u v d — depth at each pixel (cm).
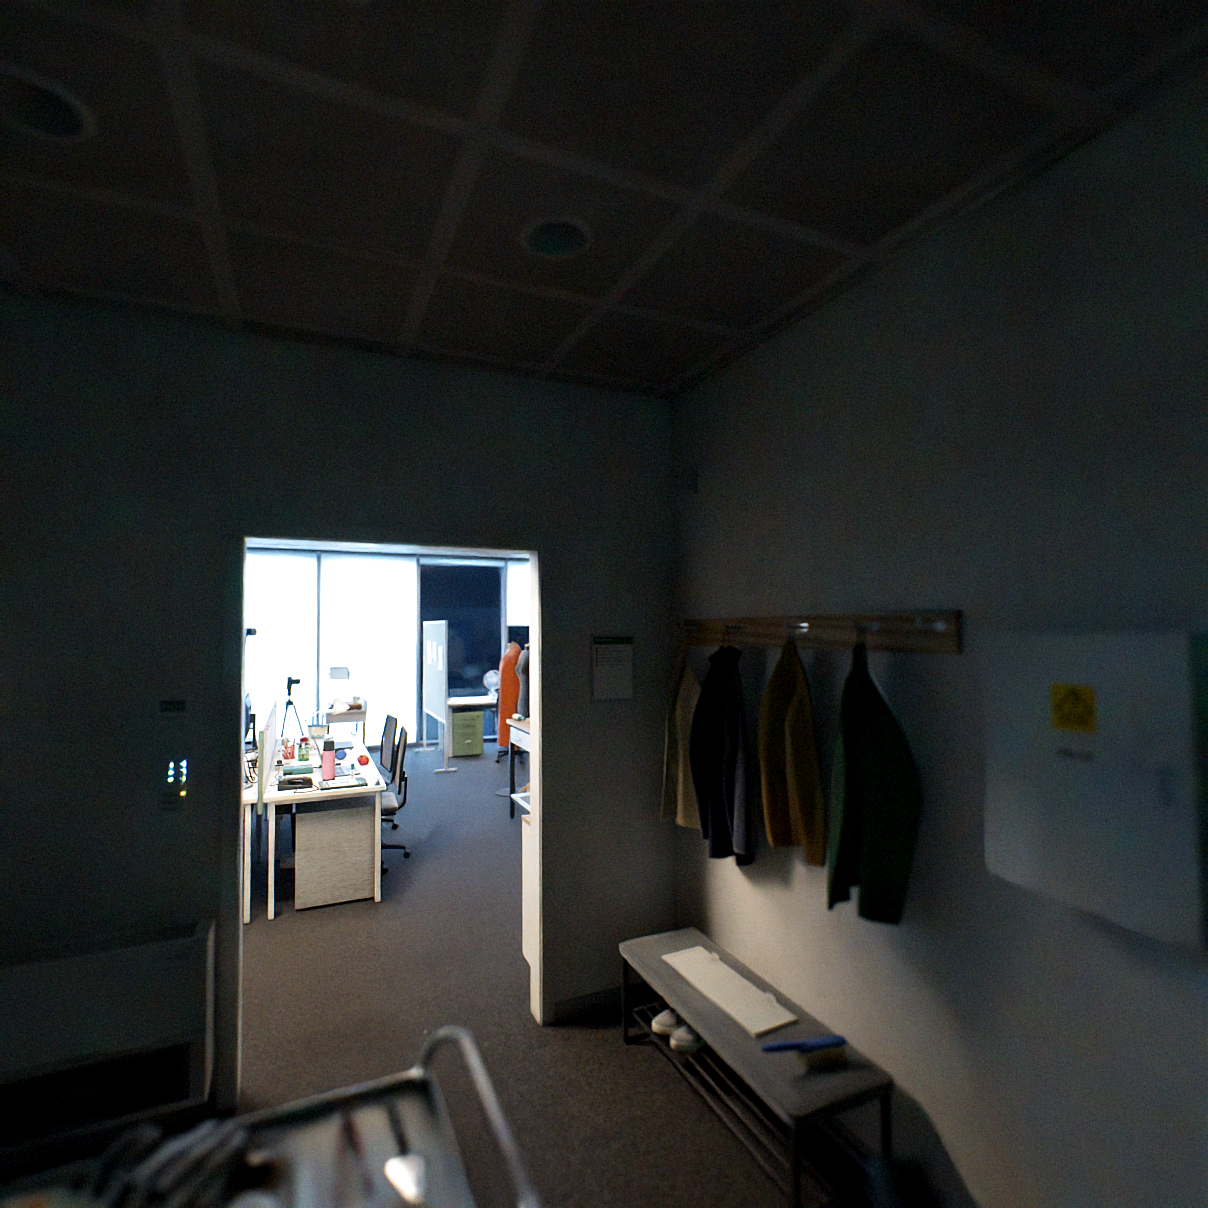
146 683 231.1
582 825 297.0
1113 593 146.5
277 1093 244.5
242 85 135.8
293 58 129.5
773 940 250.5
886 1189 67.7
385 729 591.0
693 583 303.7
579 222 181.3
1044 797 148.4
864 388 212.1
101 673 225.9
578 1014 292.4
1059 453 157.2
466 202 173.4
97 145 152.4
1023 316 165.4
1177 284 136.2
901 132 149.8
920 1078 190.9
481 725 901.3
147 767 230.4
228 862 238.4
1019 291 166.3
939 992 185.4
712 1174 207.1
